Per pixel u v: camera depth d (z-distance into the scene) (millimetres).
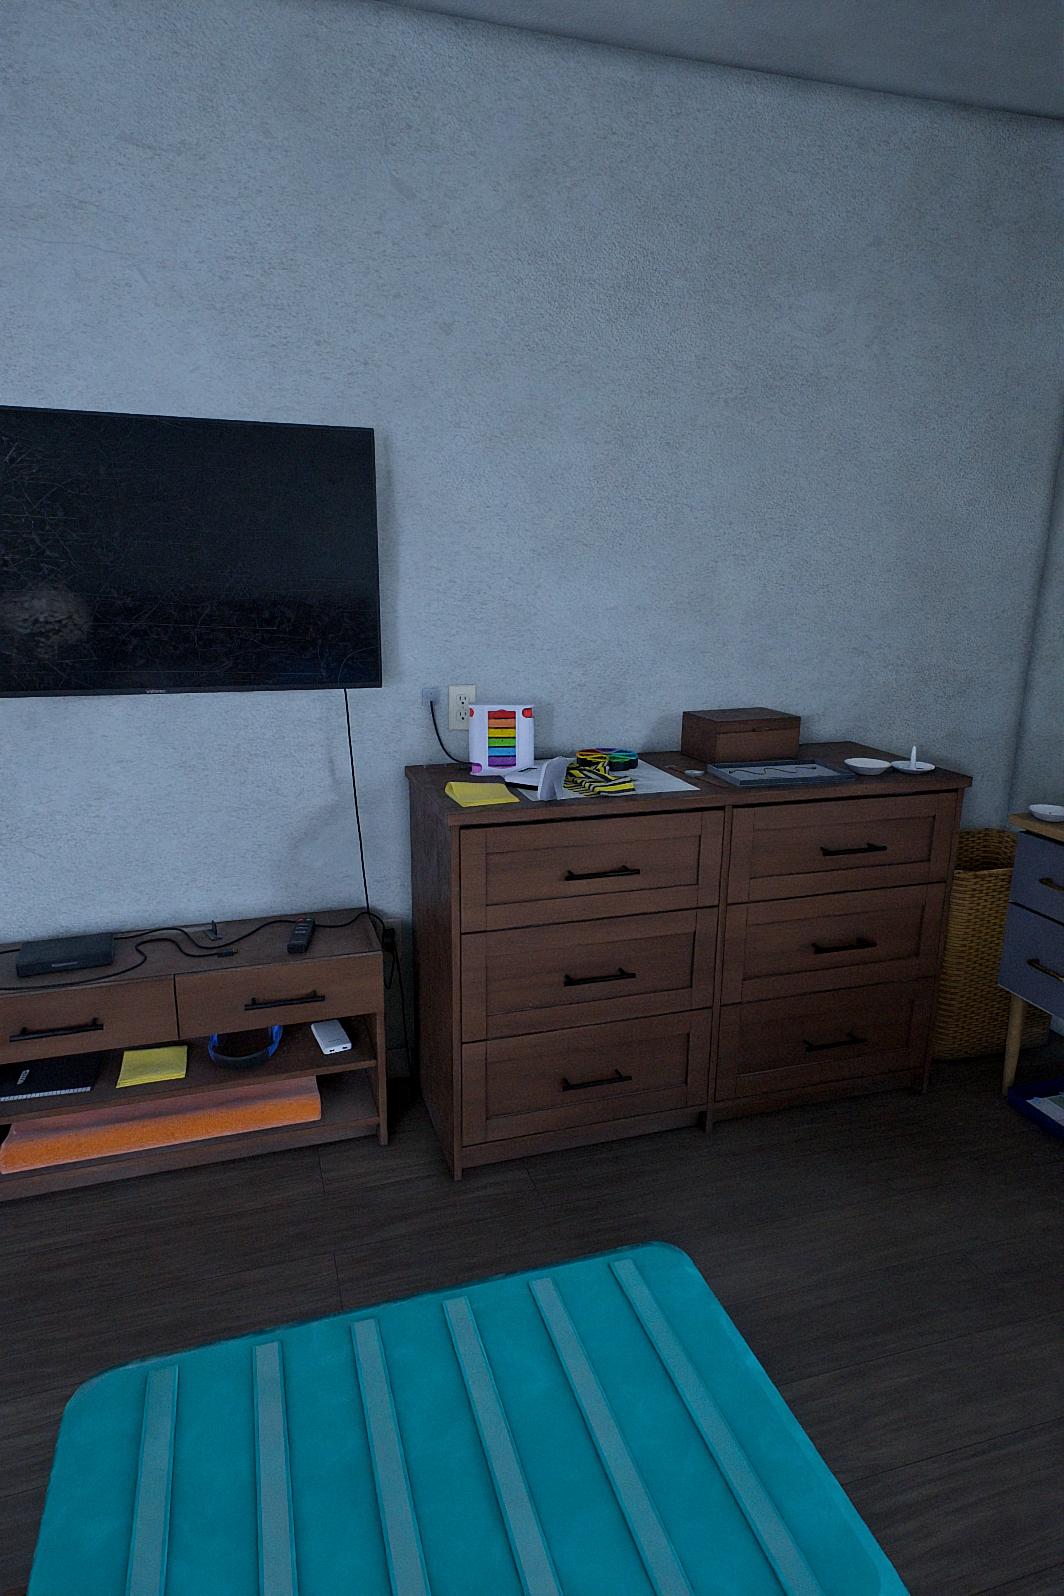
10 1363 1677
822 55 2164
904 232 2433
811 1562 642
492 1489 686
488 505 2278
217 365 2036
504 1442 717
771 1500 679
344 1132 2293
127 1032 2005
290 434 2007
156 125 1908
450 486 2240
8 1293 1830
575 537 2361
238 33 1914
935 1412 1599
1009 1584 1346
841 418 2503
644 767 2370
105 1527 661
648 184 2216
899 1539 1398
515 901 2037
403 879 2440
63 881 2191
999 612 2804
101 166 1897
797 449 2486
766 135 2271
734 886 2190
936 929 2404
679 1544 651
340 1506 673
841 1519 670
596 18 2021
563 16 2014
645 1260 903
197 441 1957
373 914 2376
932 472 2623
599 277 2231
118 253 1938
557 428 2284
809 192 2334
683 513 2433
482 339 2185
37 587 1934
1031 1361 1704
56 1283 1853
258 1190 2115
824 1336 1744
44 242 1898
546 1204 2077
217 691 2086
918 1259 1937
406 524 2230
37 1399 1608
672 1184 2148
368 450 2061
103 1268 1890
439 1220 2024
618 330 2273
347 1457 708
